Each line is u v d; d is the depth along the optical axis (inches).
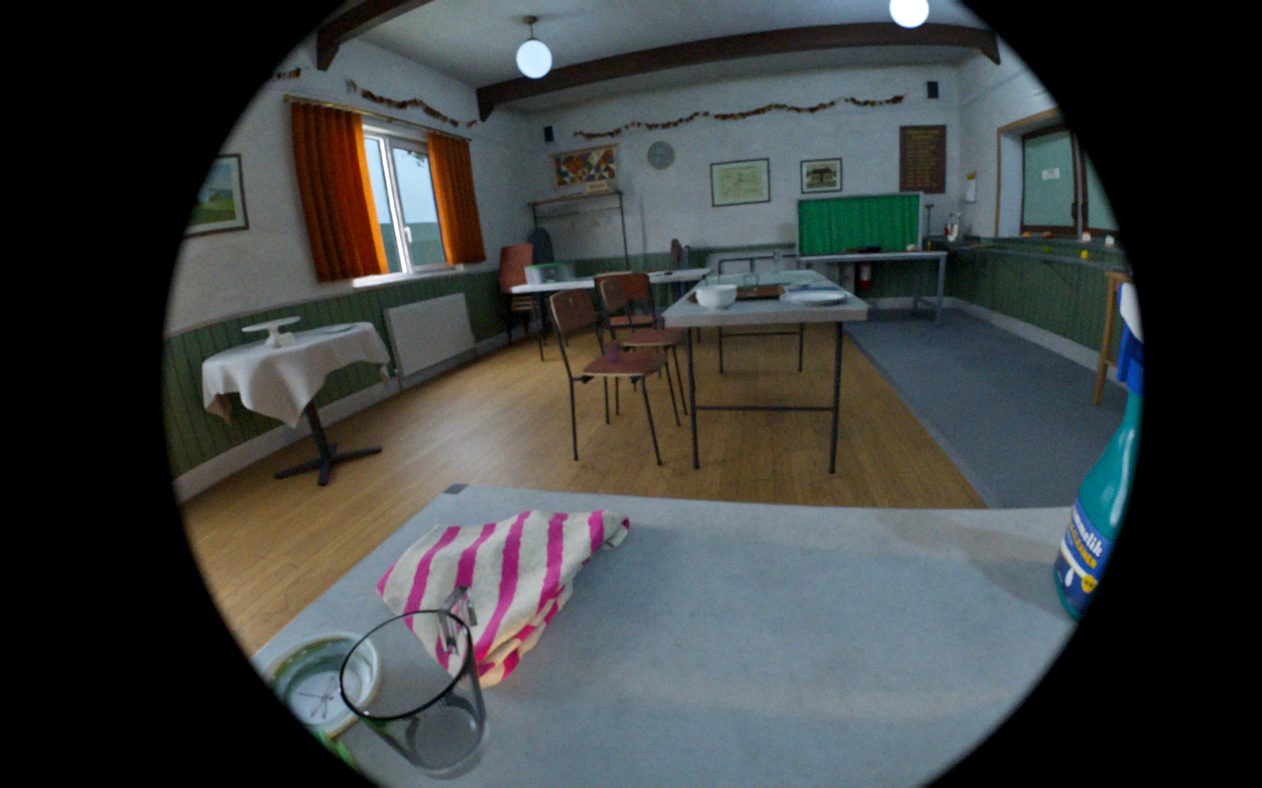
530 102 205.42
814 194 203.15
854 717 8.43
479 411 115.80
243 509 72.00
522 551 13.95
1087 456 64.61
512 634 10.59
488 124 188.70
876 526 14.62
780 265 209.93
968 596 11.06
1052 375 103.10
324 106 107.98
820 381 115.53
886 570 12.57
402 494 75.72
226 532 64.23
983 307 170.57
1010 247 146.31
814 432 86.38
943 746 7.26
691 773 7.73
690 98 201.47
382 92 128.61
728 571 13.36
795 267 208.59
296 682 9.24
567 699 9.57
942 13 121.50
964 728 7.50
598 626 11.70
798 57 172.61
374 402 131.11
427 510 18.05
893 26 135.24
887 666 9.50
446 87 159.28
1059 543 12.17
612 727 8.84
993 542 12.92
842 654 10.04
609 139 215.92
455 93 164.91
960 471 66.74
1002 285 154.18
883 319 186.87
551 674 10.27
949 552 12.86
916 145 184.49
